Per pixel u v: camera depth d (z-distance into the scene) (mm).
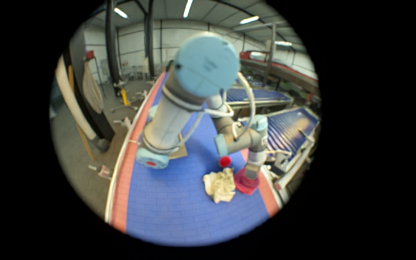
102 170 200
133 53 7618
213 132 506
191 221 145
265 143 172
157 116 148
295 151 273
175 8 3991
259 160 180
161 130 152
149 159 178
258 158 181
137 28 6012
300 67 3921
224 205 184
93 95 851
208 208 183
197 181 278
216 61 75
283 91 1415
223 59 74
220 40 63
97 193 493
